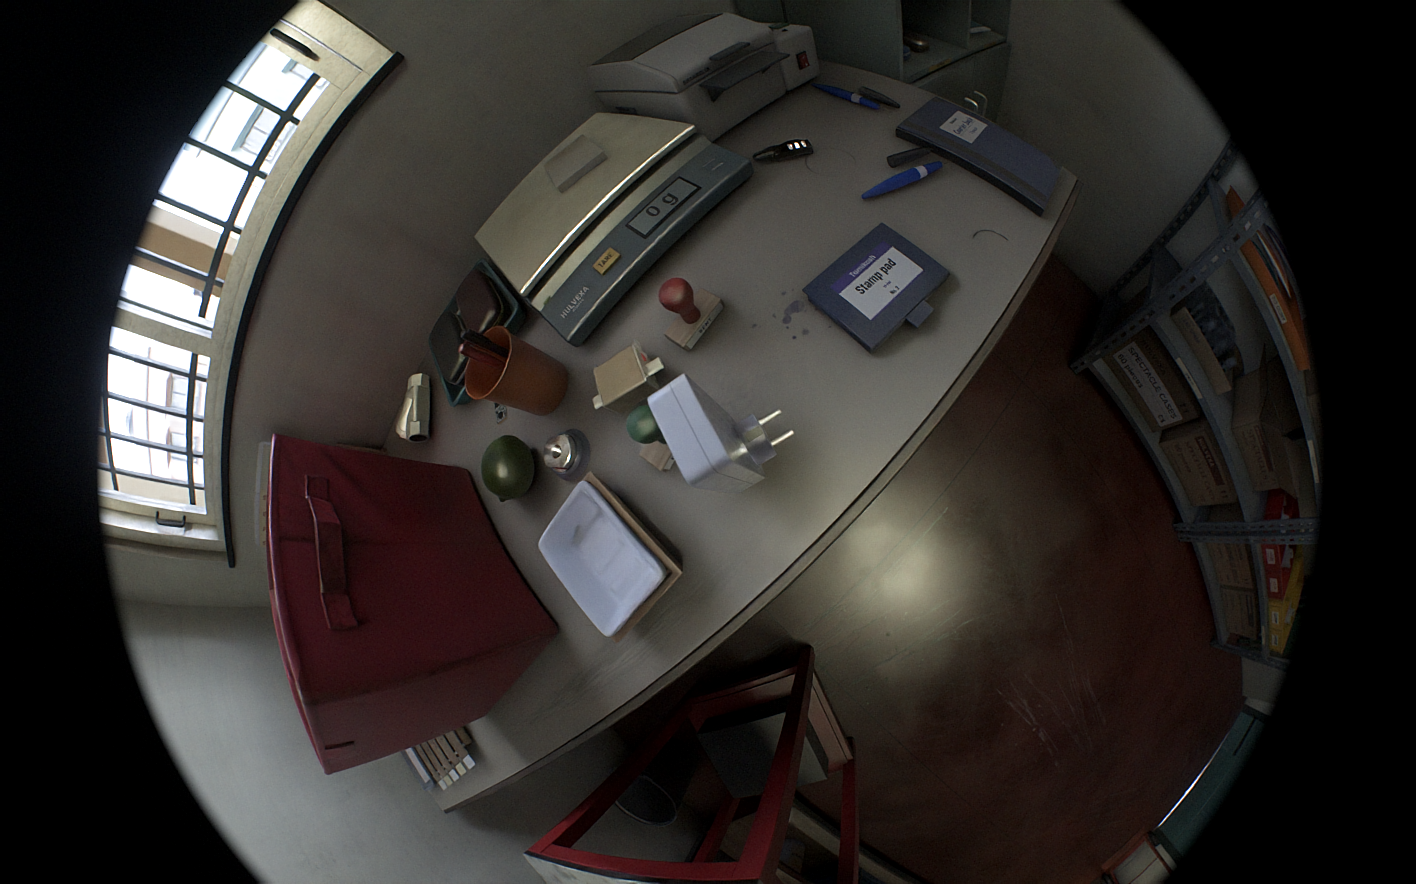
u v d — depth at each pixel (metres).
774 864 0.242
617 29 0.279
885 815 0.793
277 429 0.317
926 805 0.749
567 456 0.338
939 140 0.254
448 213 0.388
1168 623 0.465
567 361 0.384
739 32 0.227
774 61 0.243
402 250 0.368
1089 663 0.633
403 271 0.395
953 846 0.637
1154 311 0.336
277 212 0.137
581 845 0.629
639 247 0.335
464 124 0.285
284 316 0.242
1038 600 0.772
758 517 0.295
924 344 0.265
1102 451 0.730
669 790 0.805
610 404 0.324
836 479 0.278
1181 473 0.462
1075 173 0.458
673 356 0.339
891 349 0.274
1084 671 0.636
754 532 0.294
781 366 0.304
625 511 0.293
